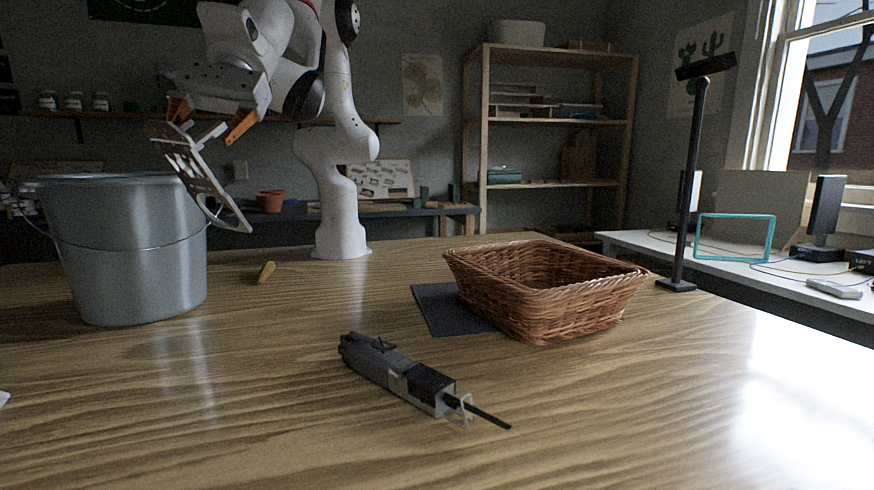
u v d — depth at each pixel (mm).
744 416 462
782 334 673
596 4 2879
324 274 1021
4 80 2111
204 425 449
